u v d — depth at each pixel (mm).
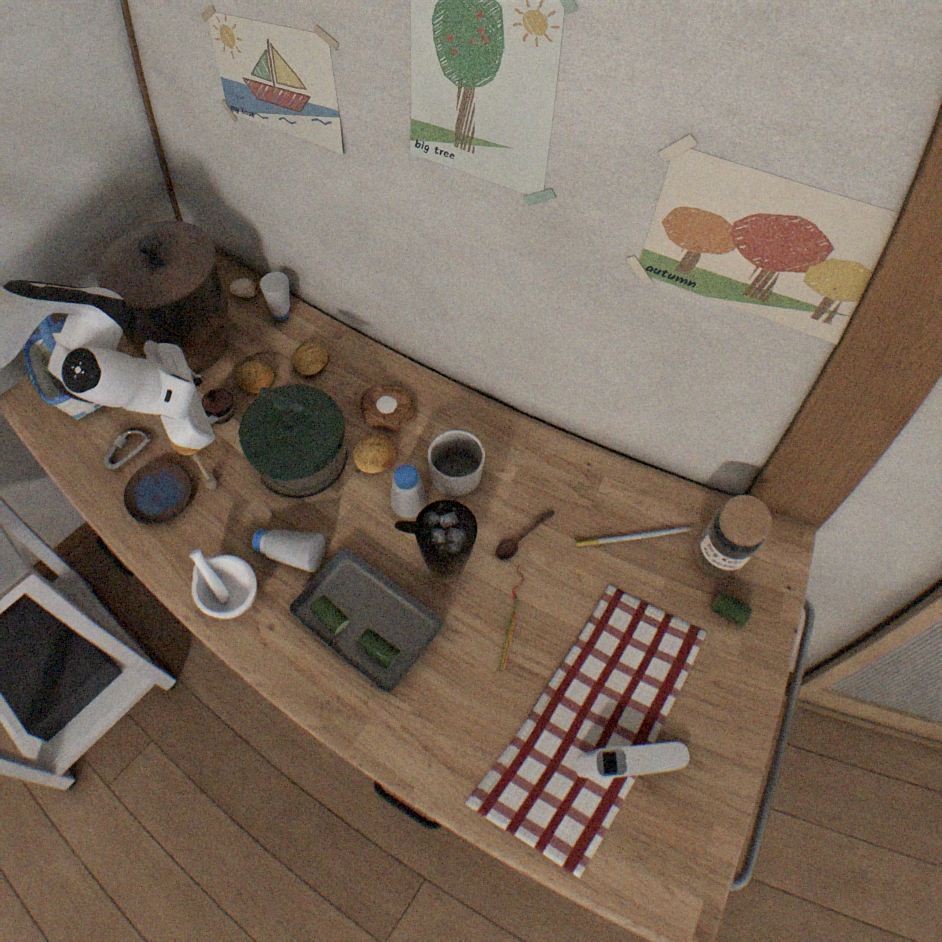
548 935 489
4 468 1103
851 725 752
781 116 597
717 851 329
